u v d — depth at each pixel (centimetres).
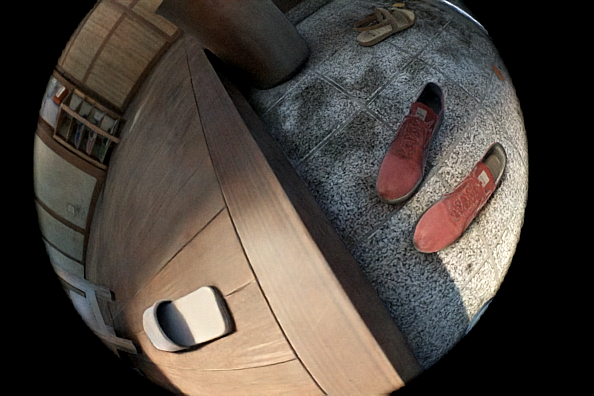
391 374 8.1
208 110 39.5
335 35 55.6
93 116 123.2
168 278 28.9
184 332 21.0
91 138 94.4
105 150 106.1
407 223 29.3
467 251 20.5
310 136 46.8
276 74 55.6
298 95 53.8
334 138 43.2
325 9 65.5
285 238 20.4
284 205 21.9
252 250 22.0
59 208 94.7
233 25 41.1
